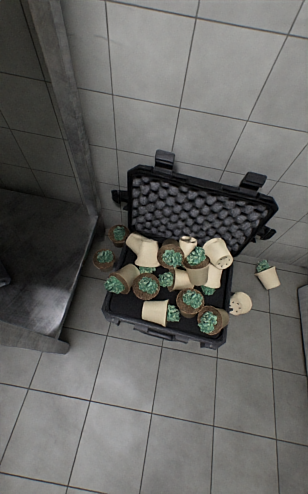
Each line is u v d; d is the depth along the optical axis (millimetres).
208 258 730
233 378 822
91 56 462
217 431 749
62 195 891
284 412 789
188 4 375
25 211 827
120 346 838
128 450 709
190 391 793
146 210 777
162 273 849
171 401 775
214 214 722
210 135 565
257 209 645
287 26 377
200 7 375
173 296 814
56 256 761
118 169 719
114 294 799
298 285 1005
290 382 831
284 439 755
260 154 587
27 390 756
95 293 916
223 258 720
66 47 416
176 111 528
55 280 725
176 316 742
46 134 650
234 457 724
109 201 872
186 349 852
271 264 1040
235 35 397
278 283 939
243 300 864
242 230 761
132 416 748
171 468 699
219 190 612
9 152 738
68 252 770
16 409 731
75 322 861
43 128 634
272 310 945
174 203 714
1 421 716
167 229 855
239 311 847
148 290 700
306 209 727
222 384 810
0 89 558
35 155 729
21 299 690
